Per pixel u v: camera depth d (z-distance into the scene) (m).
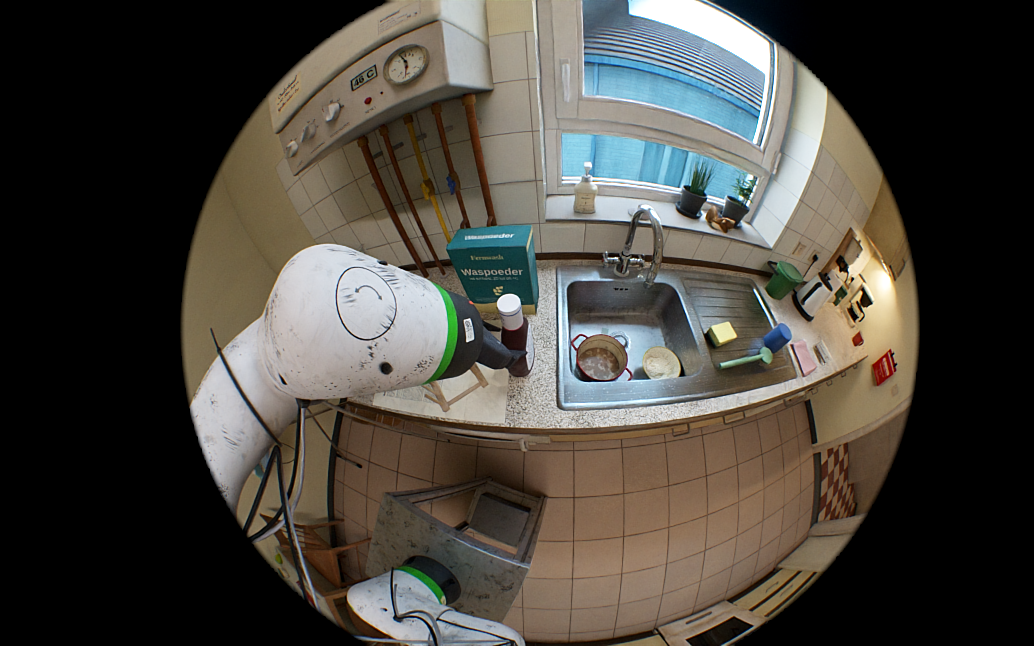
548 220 0.641
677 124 0.440
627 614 0.475
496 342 0.296
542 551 0.848
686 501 0.942
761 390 0.469
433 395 0.518
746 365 0.524
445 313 0.166
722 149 0.477
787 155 0.327
